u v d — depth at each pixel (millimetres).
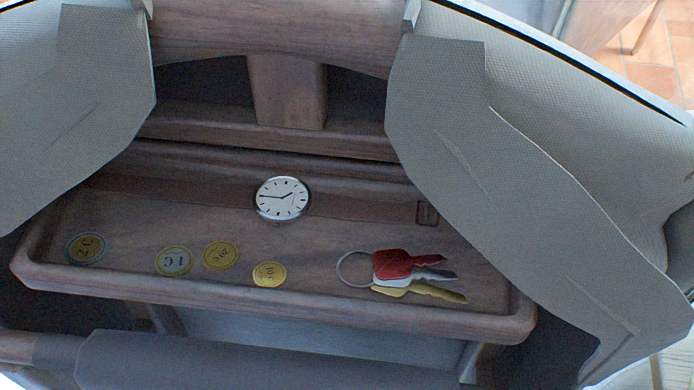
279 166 428
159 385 409
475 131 306
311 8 297
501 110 307
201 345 422
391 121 311
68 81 318
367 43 305
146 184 425
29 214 347
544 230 315
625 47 1890
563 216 310
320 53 316
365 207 415
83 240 401
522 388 672
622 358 384
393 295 379
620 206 335
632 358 387
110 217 414
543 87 302
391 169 420
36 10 318
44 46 316
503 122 302
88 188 422
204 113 393
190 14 305
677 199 339
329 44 308
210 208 419
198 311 791
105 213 416
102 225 411
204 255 395
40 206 344
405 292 380
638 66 1842
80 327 649
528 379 652
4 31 321
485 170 310
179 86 445
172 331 740
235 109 395
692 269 381
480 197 315
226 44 318
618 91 312
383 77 325
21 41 319
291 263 395
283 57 332
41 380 465
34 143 328
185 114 392
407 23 286
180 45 320
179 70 434
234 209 418
